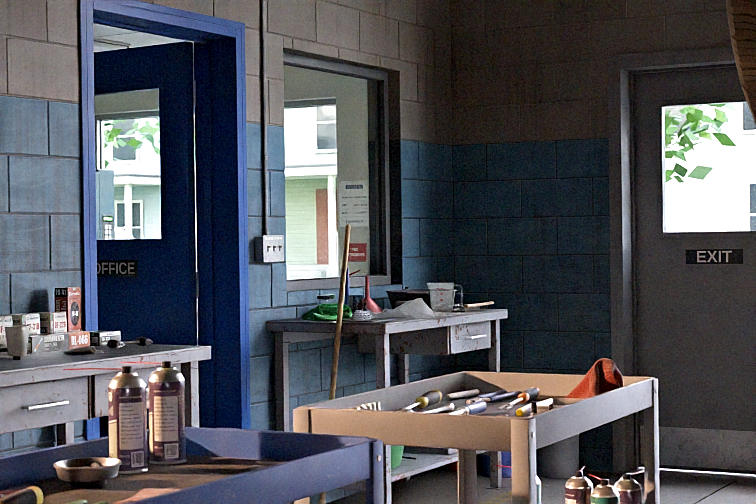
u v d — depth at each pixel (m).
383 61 7.329
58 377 4.260
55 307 5.114
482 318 6.919
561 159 7.697
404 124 7.519
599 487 3.190
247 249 6.233
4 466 2.335
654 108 7.610
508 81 7.840
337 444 2.526
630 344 7.615
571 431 2.791
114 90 6.487
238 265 6.181
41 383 4.253
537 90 7.758
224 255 6.216
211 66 6.237
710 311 7.479
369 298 6.945
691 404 7.534
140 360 4.593
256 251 6.296
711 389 7.481
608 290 7.579
